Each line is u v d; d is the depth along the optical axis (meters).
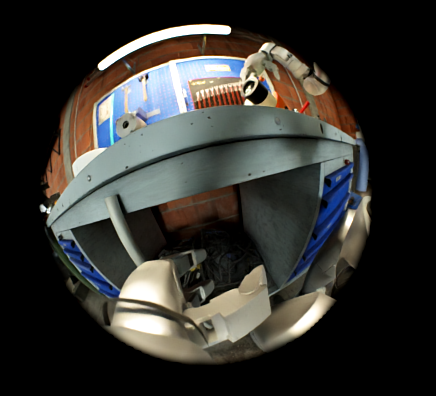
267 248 0.470
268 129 0.088
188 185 0.119
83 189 0.082
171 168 0.111
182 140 0.085
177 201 0.872
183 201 0.878
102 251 0.228
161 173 0.112
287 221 0.296
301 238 0.225
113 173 0.085
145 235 0.564
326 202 0.149
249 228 0.714
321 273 0.099
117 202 0.106
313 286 0.112
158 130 0.080
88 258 0.152
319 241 0.235
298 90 0.586
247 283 0.052
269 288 0.363
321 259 0.111
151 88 0.515
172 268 0.063
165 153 0.087
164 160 0.108
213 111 0.080
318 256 0.125
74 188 0.077
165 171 0.112
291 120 0.085
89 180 0.079
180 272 0.089
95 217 0.116
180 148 0.087
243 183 0.649
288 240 0.294
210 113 0.080
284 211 0.308
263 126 0.087
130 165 0.085
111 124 0.510
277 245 0.371
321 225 0.199
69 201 0.079
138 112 0.458
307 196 0.195
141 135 0.079
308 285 0.132
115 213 0.099
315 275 0.117
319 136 0.093
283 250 0.325
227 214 0.961
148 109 0.579
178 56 0.431
